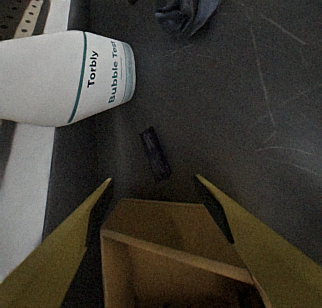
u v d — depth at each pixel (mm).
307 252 63
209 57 121
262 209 75
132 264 107
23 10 220
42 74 85
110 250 104
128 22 229
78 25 301
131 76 162
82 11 347
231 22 118
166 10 124
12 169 133
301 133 75
